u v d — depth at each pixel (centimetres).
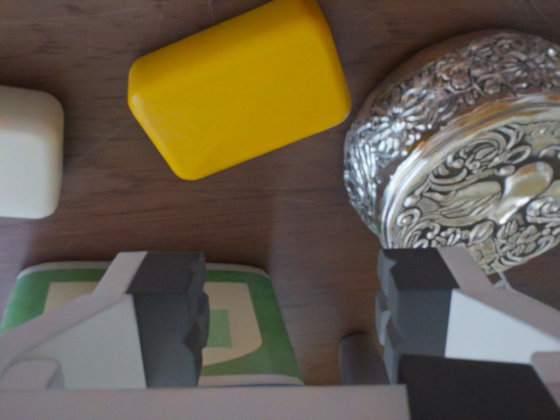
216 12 23.5
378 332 9.8
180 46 23.2
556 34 27.5
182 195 30.9
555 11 26.5
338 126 29.3
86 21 22.8
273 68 22.4
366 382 41.5
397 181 25.2
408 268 8.6
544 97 23.1
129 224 31.8
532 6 26.1
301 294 40.1
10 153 23.1
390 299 8.6
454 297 7.9
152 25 23.4
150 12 23.0
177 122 23.4
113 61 24.3
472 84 24.2
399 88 25.8
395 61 27.0
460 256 8.9
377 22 25.2
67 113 25.8
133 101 22.5
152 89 22.2
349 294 41.3
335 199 33.4
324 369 49.5
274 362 30.9
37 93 24.0
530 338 6.9
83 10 22.4
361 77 27.3
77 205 30.0
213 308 32.6
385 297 9.6
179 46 23.3
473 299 7.6
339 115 24.7
